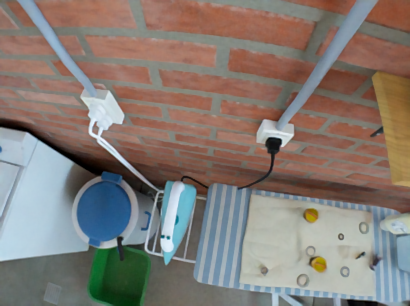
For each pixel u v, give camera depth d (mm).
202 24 288
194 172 1040
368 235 682
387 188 782
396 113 255
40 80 489
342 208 723
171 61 372
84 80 427
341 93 360
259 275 643
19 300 1258
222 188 757
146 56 368
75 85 491
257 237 690
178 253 1436
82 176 1250
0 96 626
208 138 656
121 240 891
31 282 1310
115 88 482
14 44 369
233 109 479
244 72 366
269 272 646
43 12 293
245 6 253
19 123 864
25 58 414
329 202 735
